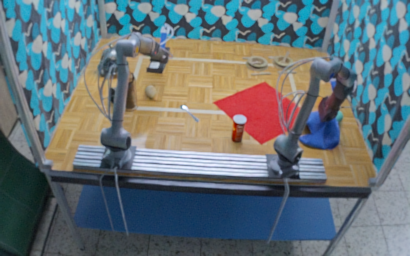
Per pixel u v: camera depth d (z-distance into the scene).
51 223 1.947
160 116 1.689
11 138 2.571
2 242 1.586
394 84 1.358
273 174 1.410
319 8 2.052
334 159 1.534
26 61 1.238
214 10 2.116
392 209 2.237
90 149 1.470
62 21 1.544
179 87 1.863
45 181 2.018
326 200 2.010
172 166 1.426
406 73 1.264
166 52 1.760
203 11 2.111
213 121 1.680
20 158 1.917
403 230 2.105
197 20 2.161
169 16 2.150
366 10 1.618
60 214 2.114
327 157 1.541
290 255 1.989
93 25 2.061
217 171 1.424
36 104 1.366
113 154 1.375
